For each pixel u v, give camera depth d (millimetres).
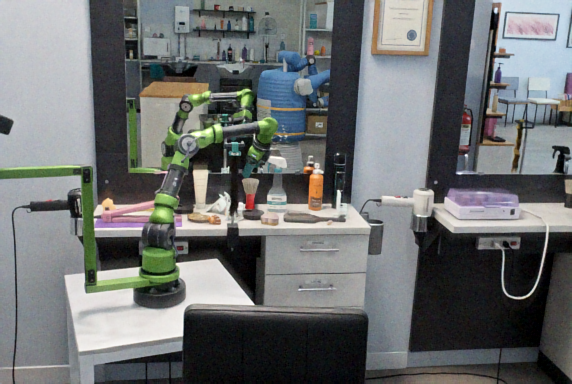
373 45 2669
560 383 3019
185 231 2419
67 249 2738
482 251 2813
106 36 2500
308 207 2730
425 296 3028
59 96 2562
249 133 2190
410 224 2811
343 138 2756
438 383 3022
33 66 2517
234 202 2379
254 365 1508
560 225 2654
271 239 2487
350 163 2792
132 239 2562
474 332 3124
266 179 2755
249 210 2612
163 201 2010
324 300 2593
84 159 2645
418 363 3158
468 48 2729
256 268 2838
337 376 1517
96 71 2530
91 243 1898
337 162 2685
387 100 2768
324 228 2500
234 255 2645
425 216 2753
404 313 3069
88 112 2596
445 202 2797
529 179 2941
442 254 2788
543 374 3138
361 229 2524
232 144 2318
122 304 2017
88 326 1867
